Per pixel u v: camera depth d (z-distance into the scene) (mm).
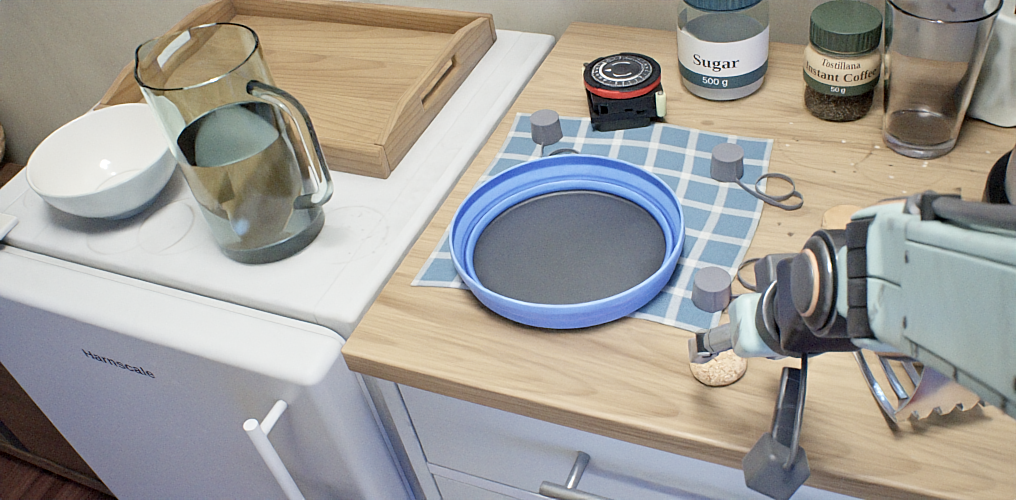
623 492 754
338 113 985
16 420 1561
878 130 828
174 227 898
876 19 785
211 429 901
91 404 996
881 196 766
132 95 1053
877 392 620
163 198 935
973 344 233
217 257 856
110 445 1074
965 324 240
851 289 347
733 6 814
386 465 882
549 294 729
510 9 1084
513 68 1017
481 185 790
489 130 948
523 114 915
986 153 787
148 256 871
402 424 820
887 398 623
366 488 862
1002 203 711
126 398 937
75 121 943
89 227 917
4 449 1713
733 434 621
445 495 893
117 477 1160
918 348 283
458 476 852
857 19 788
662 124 873
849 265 350
